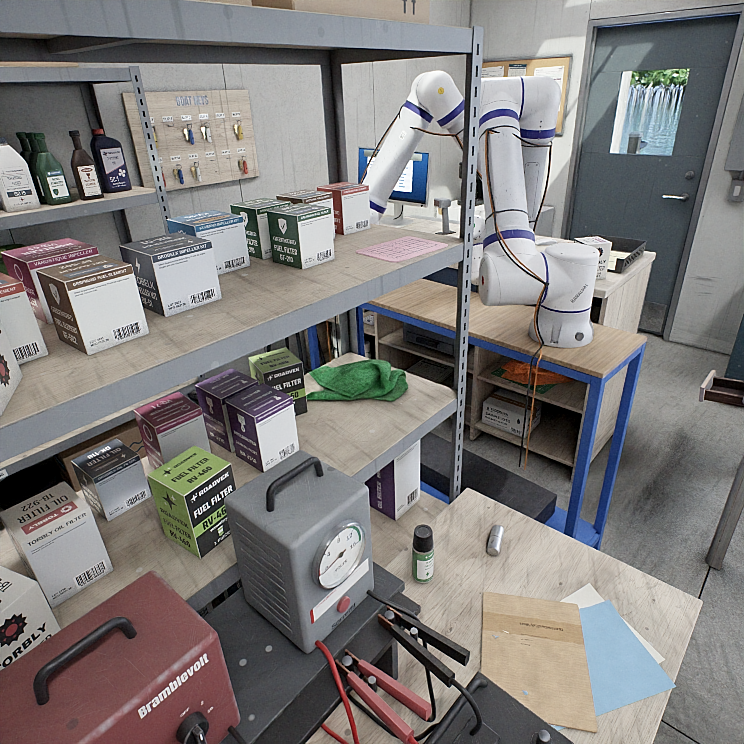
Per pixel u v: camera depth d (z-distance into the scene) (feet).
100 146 6.486
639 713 3.307
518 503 6.720
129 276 2.509
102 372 2.306
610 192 12.380
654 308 12.709
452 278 8.219
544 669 3.555
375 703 2.388
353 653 2.689
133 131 7.629
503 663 3.604
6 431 1.962
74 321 2.398
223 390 3.945
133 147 7.737
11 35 2.654
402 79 11.622
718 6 9.825
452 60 12.745
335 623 2.752
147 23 1.937
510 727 2.658
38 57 2.861
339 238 4.276
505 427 8.947
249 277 3.439
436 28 3.128
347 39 2.652
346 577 2.636
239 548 2.691
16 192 5.738
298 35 2.432
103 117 7.336
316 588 2.525
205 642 2.056
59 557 2.814
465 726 2.643
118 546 3.256
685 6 10.100
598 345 5.351
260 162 9.462
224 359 2.629
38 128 6.800
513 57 12.494
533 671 3.545
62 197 6.112
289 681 2.565
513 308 6.315
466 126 3.793
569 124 12.243
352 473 3.803
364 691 2.438
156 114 7.806
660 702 3.361
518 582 4.205
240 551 2.698
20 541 2.652
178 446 3.704
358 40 2.707
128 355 2.451
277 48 3.941
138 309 2.588
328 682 2.561
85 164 6.175
